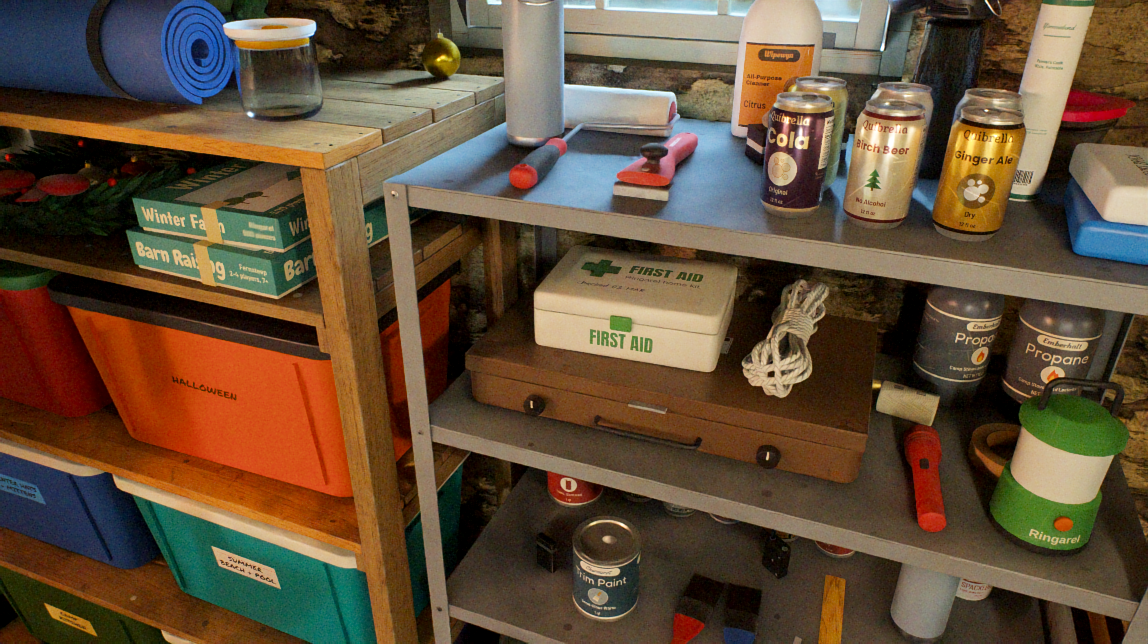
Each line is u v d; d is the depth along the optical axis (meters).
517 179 0.923
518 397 1.111
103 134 1.043
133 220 1.268
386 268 1.172
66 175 1.238
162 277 1.140
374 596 1.267
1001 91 0.849
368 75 1.344
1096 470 0.841
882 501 0.971
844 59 1.255
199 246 1.090
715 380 1.050
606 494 1.513
